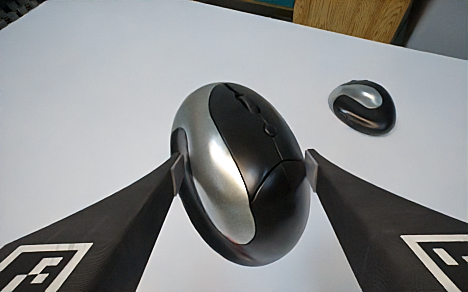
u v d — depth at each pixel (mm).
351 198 81
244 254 138
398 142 399
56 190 391
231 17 599
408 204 76
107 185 390
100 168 407
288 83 478
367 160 386
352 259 77
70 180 399
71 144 435
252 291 305
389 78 470
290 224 119
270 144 116
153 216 89
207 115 124
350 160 388
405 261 56
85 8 657
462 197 349
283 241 123
